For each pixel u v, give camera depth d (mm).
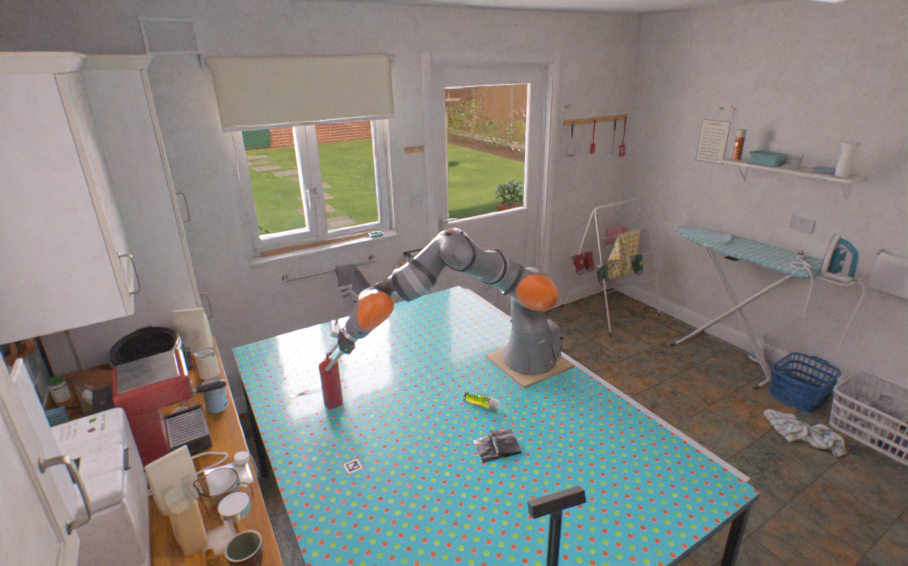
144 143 1955
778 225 3394
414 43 3042
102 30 2255
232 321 2981
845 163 2857
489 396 2043
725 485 1602
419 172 3336
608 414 1929
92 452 1244
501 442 1765
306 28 2698
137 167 1968
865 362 3118
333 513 1526
